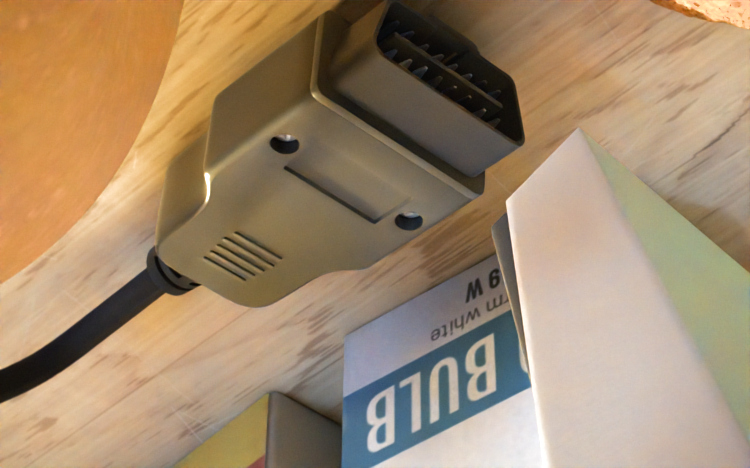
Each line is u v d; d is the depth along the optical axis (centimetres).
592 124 38.4
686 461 8.4
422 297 41.4
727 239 40.6
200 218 36.9
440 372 39.7
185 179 37.6
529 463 36.7
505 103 36.3
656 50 37.2
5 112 23.6
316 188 36.1
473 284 40.6
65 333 40.4
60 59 24.0
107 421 44.2
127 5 25.6
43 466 45.2
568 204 11.7
